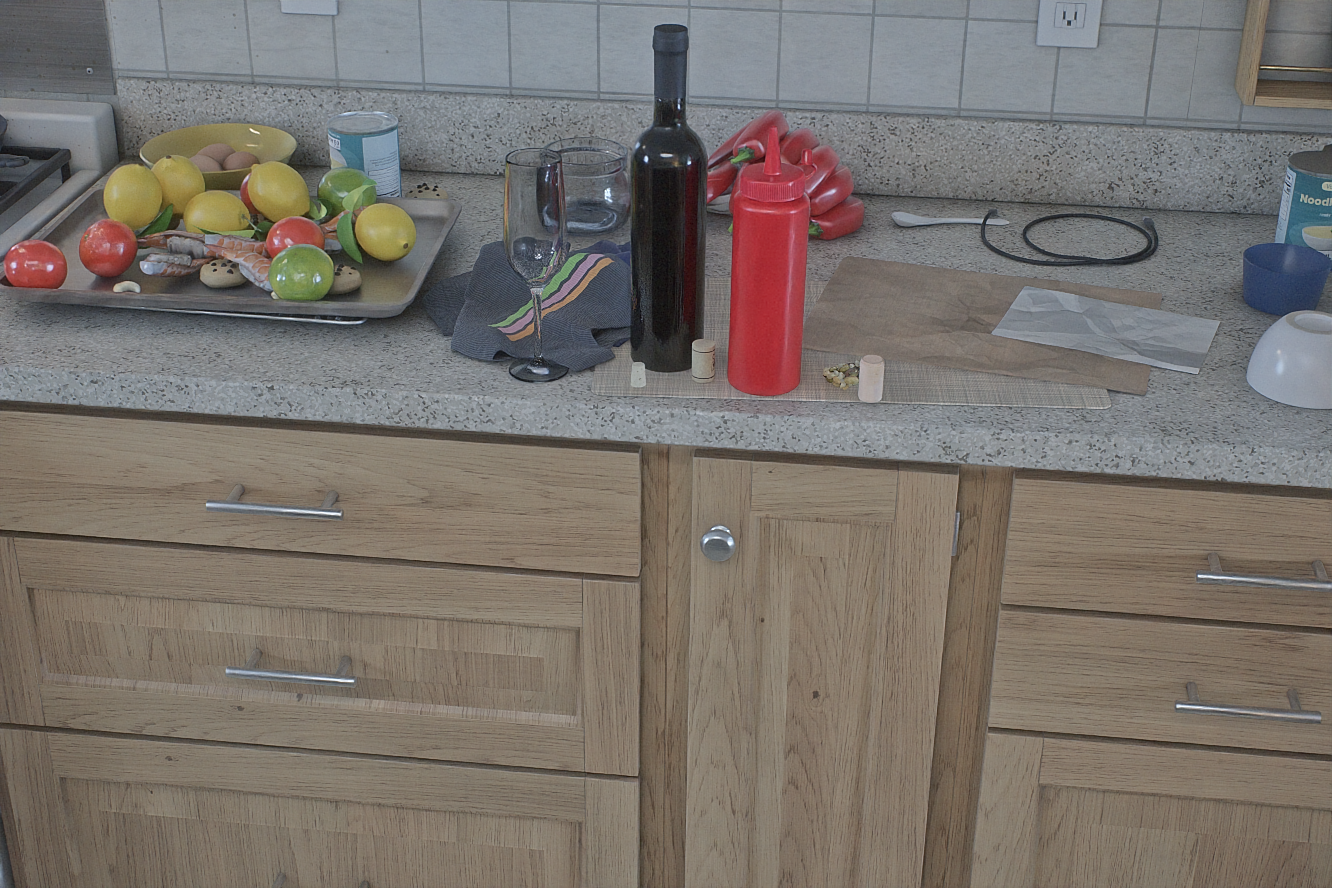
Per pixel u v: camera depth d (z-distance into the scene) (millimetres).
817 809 1965
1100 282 2023
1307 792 1879
